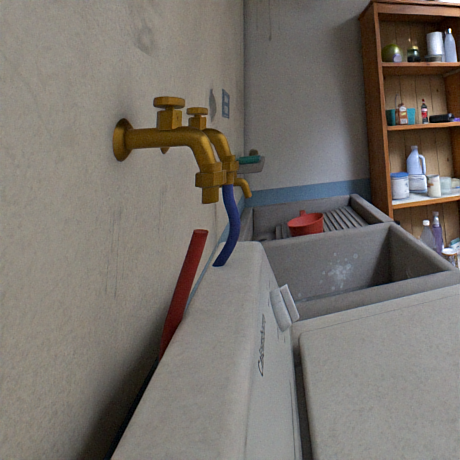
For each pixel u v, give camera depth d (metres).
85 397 0.270
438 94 2.103
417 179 1.836
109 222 0.314
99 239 0.296
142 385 0.383
